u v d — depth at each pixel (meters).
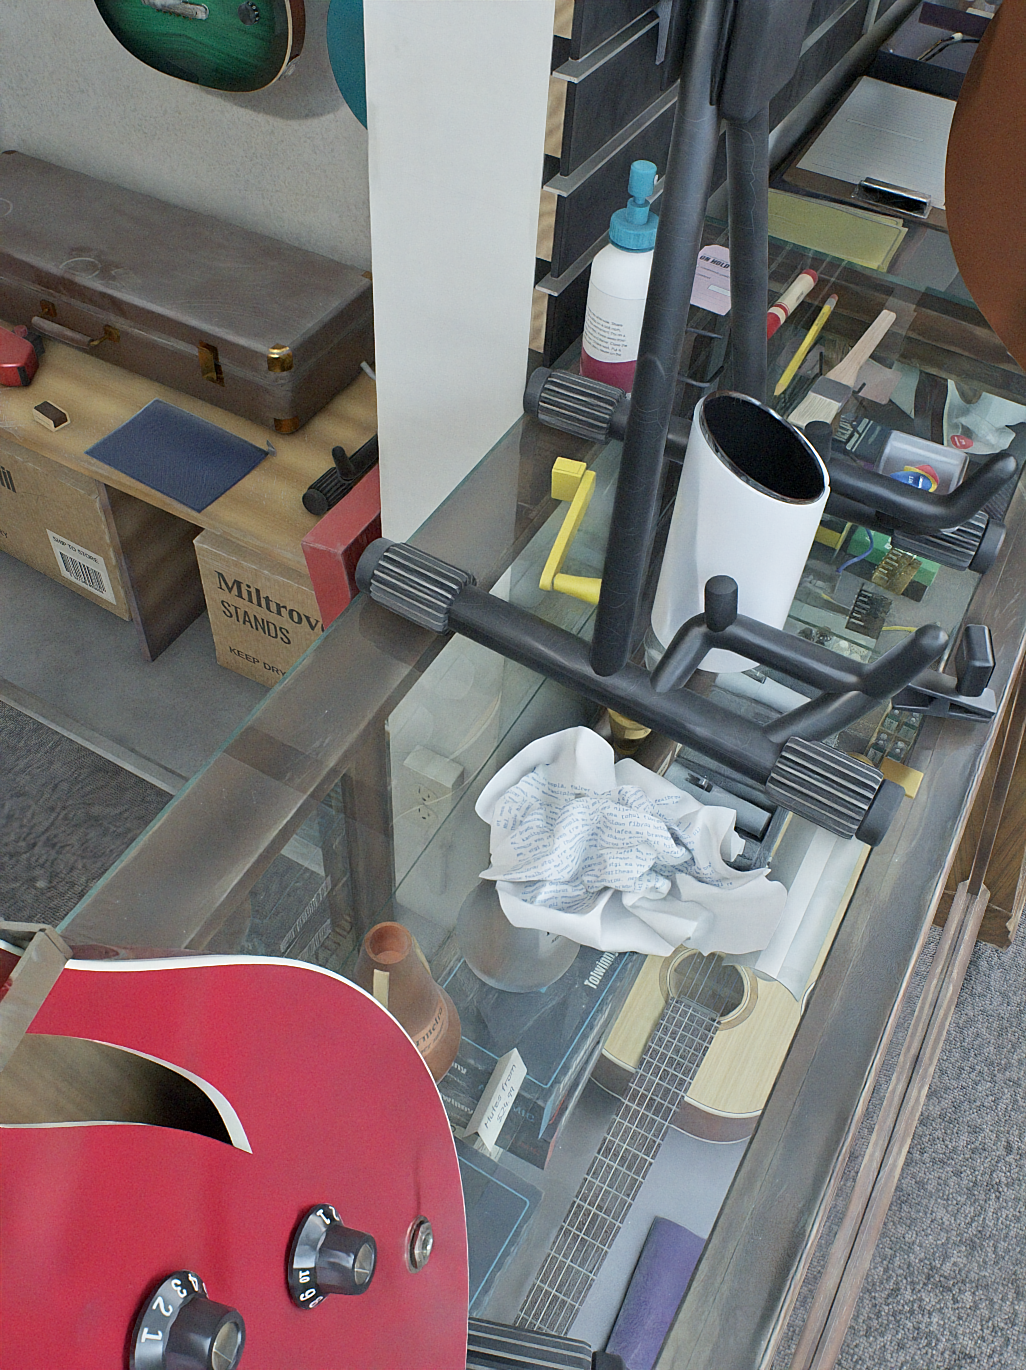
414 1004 0.694
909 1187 1.440
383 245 0.883
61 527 1.888
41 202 1.776
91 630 1.963
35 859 1.675
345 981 0.304
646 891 0.579
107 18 1.478
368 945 0.667
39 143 1.885
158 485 1.580
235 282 1.654
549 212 0.793
